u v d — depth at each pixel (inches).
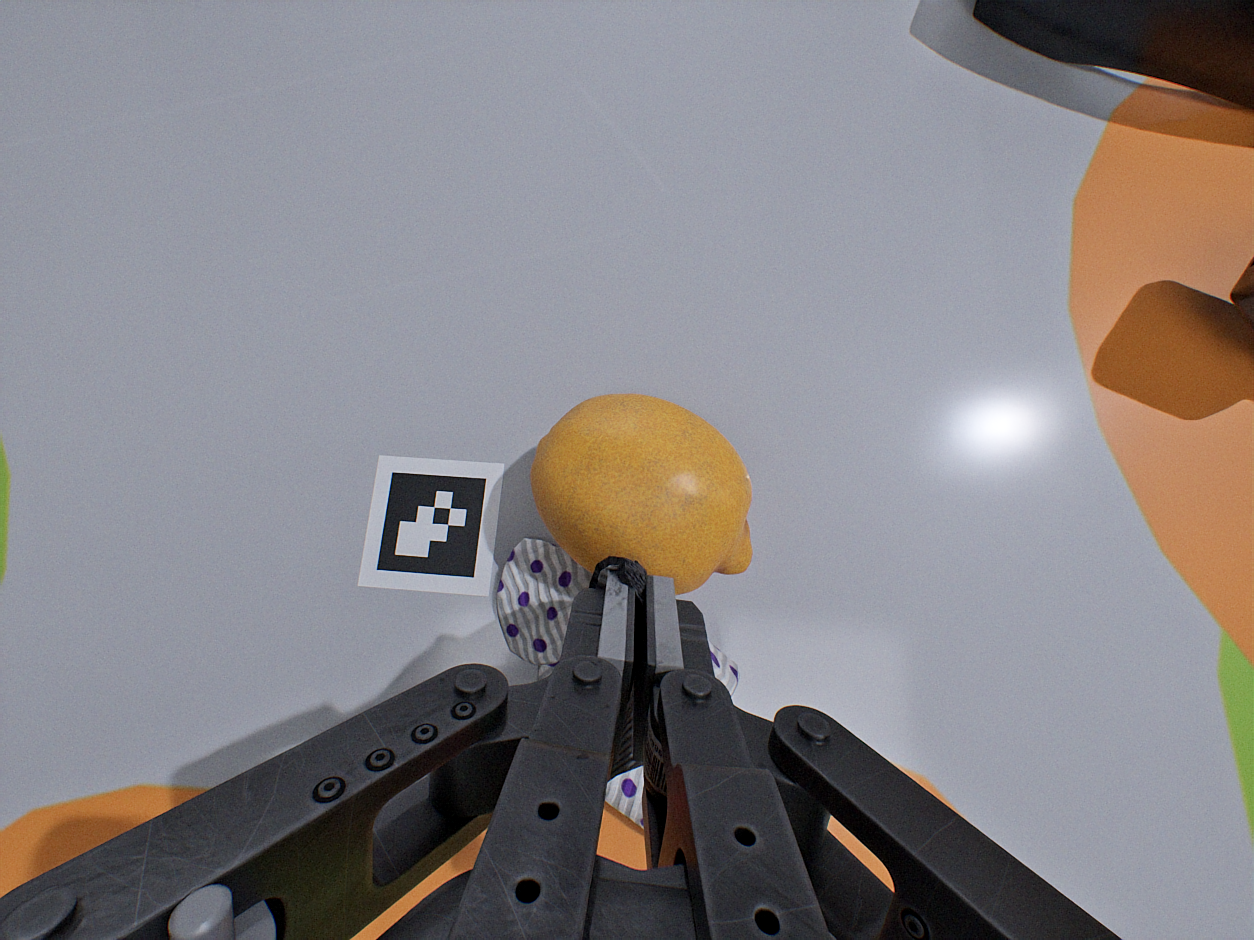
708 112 11.92
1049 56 11.76
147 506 10.67
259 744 9.70
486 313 11.19
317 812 2.57
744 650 9.67
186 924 2.08
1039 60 11.82
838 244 11.16
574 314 11.10
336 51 12.68
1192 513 9.81
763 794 2.73
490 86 12.30
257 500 10.60
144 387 11.18
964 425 10.30
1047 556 9.77
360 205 11.82
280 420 10.91
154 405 11.09
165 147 12.35
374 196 11.85
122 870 2.23
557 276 11.28
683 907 2.40
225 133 12.35
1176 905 8.63
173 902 2.15
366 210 11.79
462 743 3.19
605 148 11.85
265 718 9.79
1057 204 11.13
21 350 11.47
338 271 11.53
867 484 10.16
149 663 10.07
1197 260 10.76
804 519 10.08
